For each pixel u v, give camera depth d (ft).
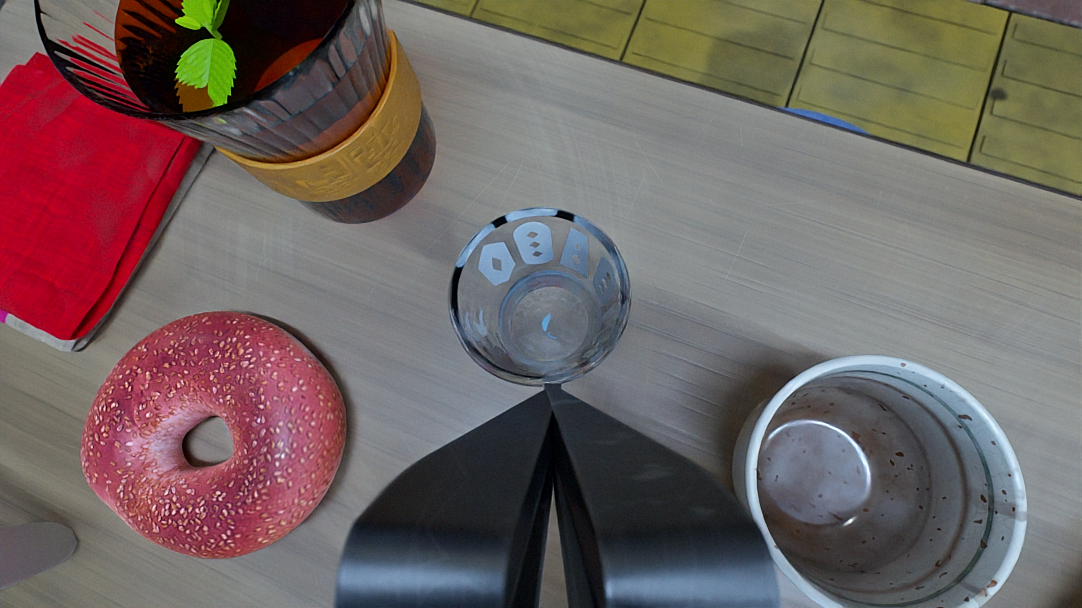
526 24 3.664
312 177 0.619
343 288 0.778
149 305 0.801
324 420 0.676
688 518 0.237
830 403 0.647
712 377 0.708
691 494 0.258
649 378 0.715
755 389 0.700
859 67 3.376
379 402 0.741
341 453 0.702
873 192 0.736
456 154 0.803
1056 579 0.629
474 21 0.848
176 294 0.800
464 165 0.798
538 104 0.807
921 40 3.374
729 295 0.726
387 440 0.730
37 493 0.760
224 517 0.646
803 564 0.572
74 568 0.735
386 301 0.769
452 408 0.731
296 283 0.786
